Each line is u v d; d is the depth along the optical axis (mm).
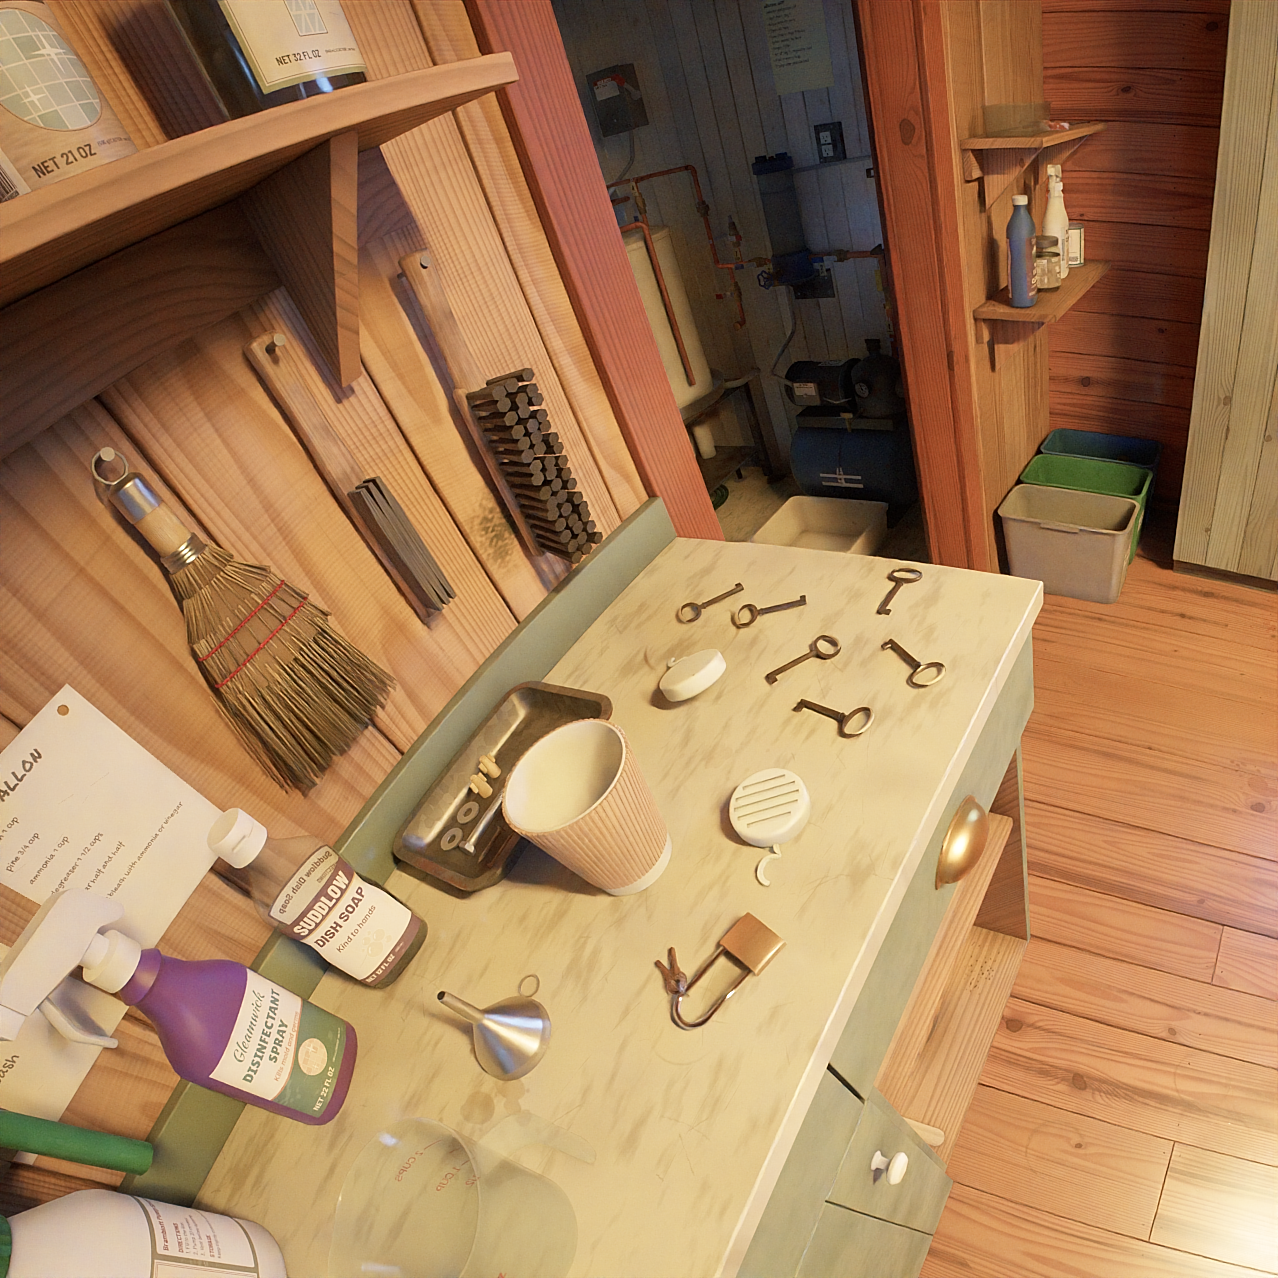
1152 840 1593
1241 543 1917
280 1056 366
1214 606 2041
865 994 539
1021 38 1154
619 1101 429
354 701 457
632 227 1606
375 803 511
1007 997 1309
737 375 2348
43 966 218
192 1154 364
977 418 1637
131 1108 329
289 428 360
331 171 234
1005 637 658
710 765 588
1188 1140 1229
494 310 484
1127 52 1223
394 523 441
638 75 1447
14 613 225
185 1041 300
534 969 485
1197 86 1249
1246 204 1194
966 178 1173
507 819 426
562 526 577
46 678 250
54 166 132
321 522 411
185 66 193
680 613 701
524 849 541
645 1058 446
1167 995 1390
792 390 2050
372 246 359
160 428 275
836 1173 569
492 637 614
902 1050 848
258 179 231
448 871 503
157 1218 268
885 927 519
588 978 480
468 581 567
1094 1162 1217
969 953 1359
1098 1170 1209
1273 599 2057
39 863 260
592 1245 375
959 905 957
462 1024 459
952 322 1316
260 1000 358
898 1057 844
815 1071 452
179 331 254
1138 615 2024
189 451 299
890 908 520
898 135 999
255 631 363
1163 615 2022
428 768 559
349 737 456
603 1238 378
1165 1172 1199
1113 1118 1261
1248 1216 1144
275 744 399
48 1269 195
